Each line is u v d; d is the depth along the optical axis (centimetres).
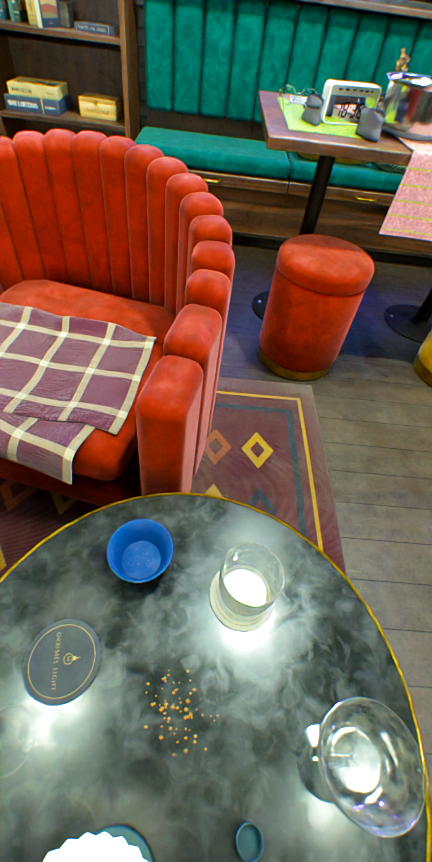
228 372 154.8
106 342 88.8
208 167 195.9
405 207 121.2
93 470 72.0
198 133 214.3
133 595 55.1
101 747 44.1
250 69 206.1
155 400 57.4
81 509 109.5
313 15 190.4
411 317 192.1
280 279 133.8
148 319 97.6
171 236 86.1
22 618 51.9
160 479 69.6
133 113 214.9
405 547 111.7
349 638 54.1
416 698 87.4
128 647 50.8
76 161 86.4
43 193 90.6
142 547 59.3
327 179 145.4
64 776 42.2
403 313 196.0
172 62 207.1
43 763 42.7
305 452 130.8
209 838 40.2
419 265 236.5
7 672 47.8
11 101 207.4
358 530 113.9
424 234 126.9
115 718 45.9
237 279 204.6
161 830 40.2
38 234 97.1
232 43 204.6
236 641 52.5
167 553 56.6
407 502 122.0
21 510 107.6
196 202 76.0
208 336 66.1
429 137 118.0
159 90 214.2
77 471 73.7
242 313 183.8
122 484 79.5
